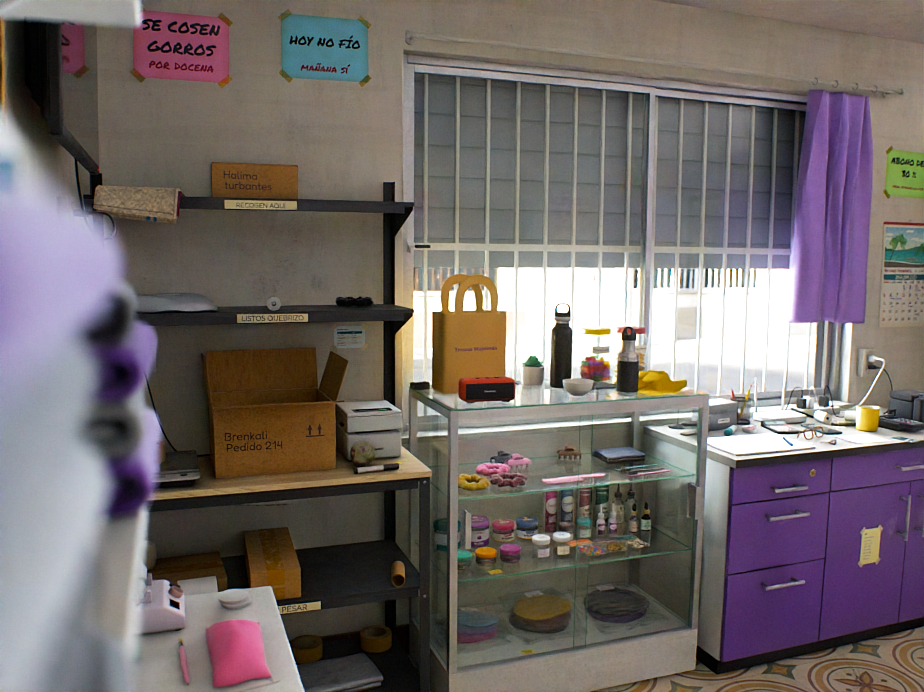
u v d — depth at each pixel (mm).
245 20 2475
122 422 490
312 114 2576
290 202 2292
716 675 2735
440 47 2696
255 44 2493
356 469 2308
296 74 2544
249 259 2557
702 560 2773
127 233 2424
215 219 2508
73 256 123
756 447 2716
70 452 218
